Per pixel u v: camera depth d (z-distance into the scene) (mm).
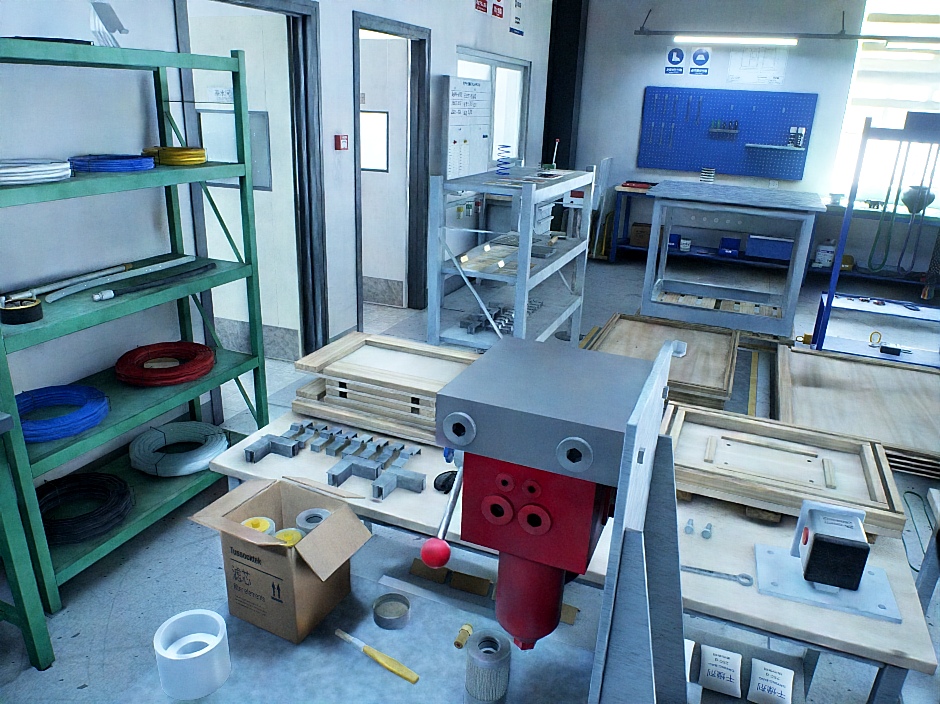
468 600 2049
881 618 1165
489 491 838
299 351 4419
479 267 2813
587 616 2002
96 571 2459
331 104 4048
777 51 7061
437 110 5354
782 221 5610
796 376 4241
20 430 2027
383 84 5153
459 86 5322
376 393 1733
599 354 974
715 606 1193
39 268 2516
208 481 2863
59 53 1939
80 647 2115
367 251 5656
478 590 2077
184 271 2733
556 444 781
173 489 2746
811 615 1173
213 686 1126
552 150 8153
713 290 5999
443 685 1166
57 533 2346
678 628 1081
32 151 2411
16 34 2280
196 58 2417
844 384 4144
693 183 5746
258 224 4213
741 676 1801
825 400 3898
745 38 6726
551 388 851
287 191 4073
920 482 3300
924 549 2778
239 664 1188
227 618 1293
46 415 2402
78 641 2138
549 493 805
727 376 3940
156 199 2971
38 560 2157
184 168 2493
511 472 817
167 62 2302
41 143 2437
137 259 2932
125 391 2623
